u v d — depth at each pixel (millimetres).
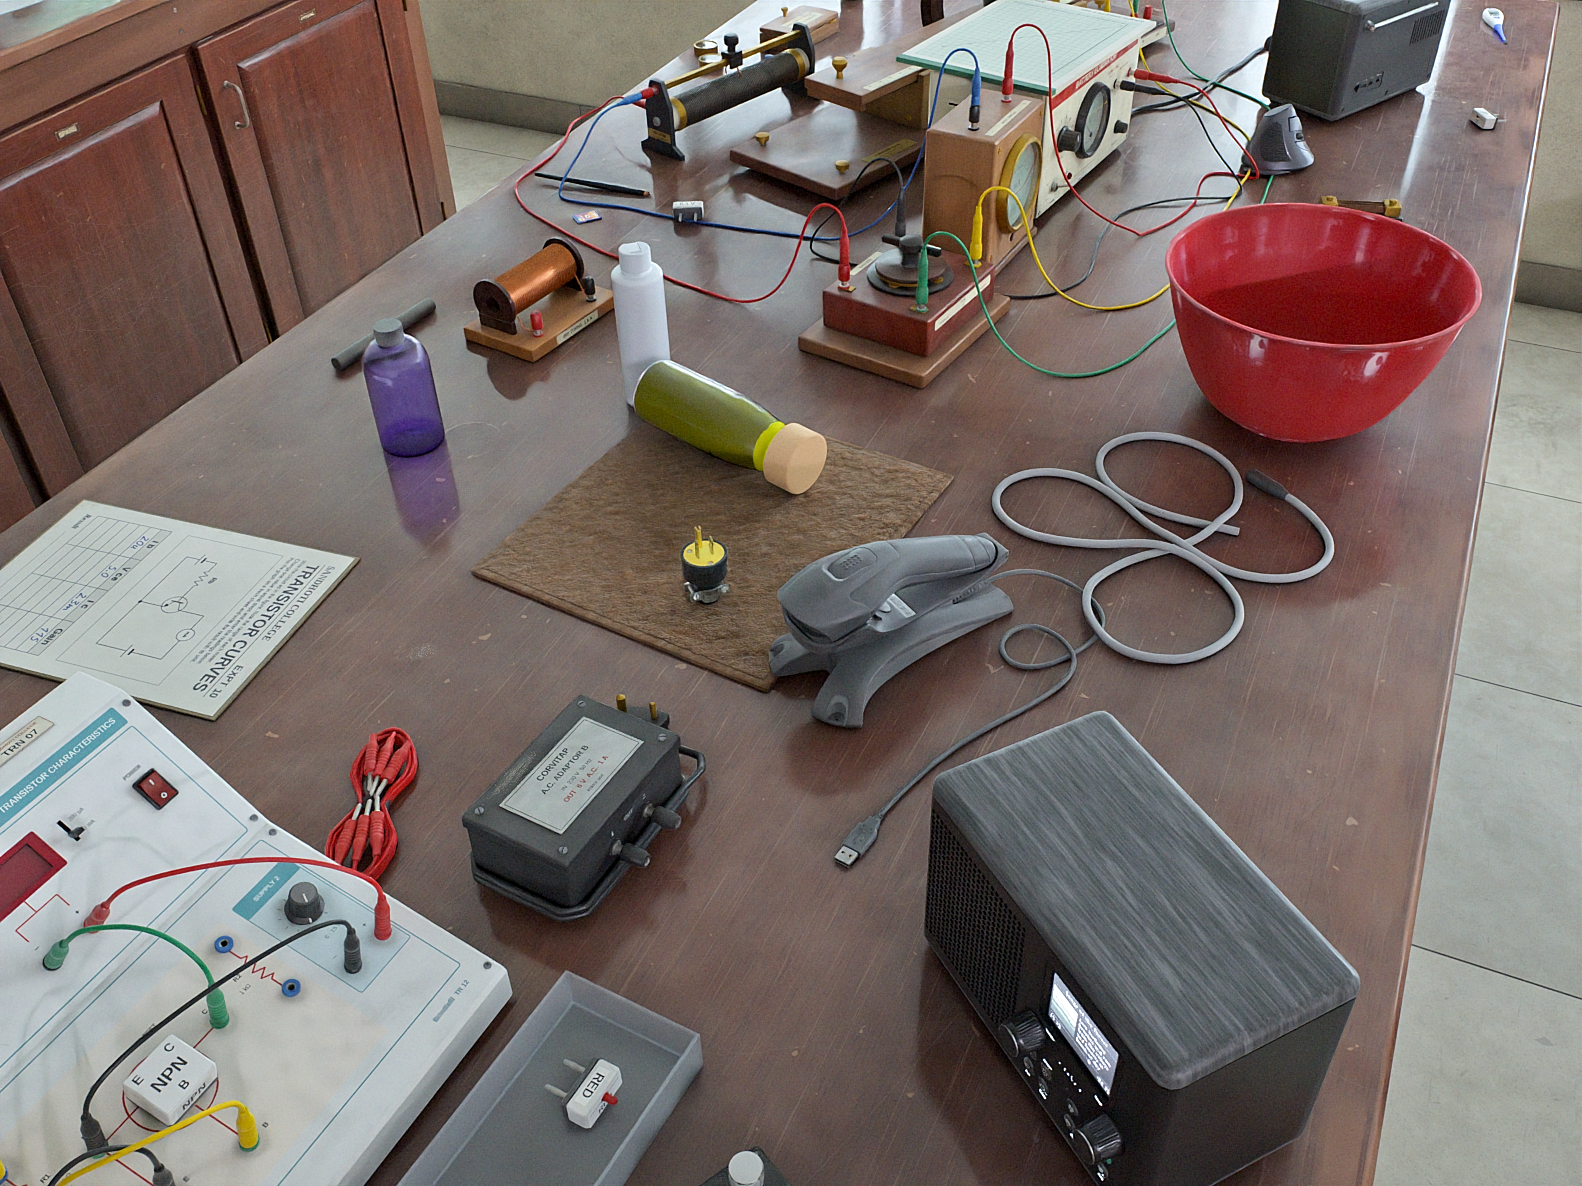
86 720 915
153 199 2665
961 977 906
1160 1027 720
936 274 1511
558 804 966
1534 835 2153
